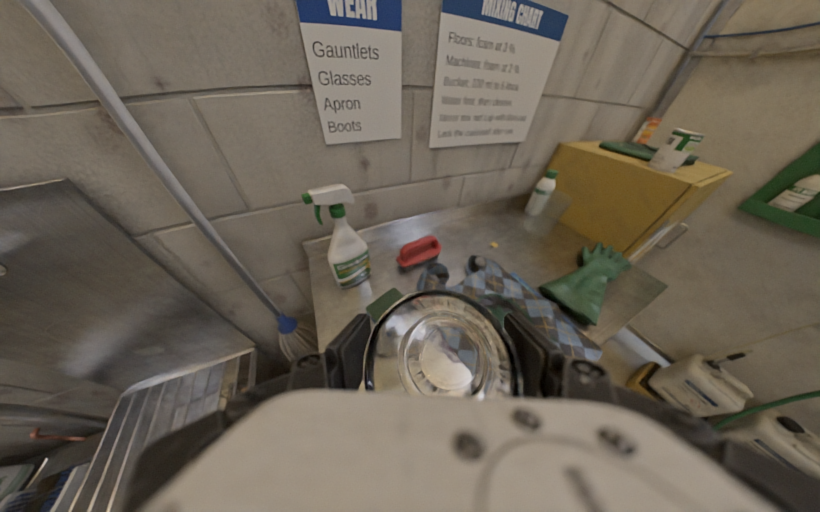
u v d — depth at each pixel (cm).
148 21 22.8
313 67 34.0
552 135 71.7
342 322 44.4
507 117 58.3
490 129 58.6
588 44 52.8
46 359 42.5
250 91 32.9
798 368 66.6
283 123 37.8
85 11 20.0
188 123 31.6
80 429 64.5
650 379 101.7
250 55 29.8
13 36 19.0
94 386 55.7
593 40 52.5
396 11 33.4
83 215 31.0
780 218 59.8
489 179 73.1
